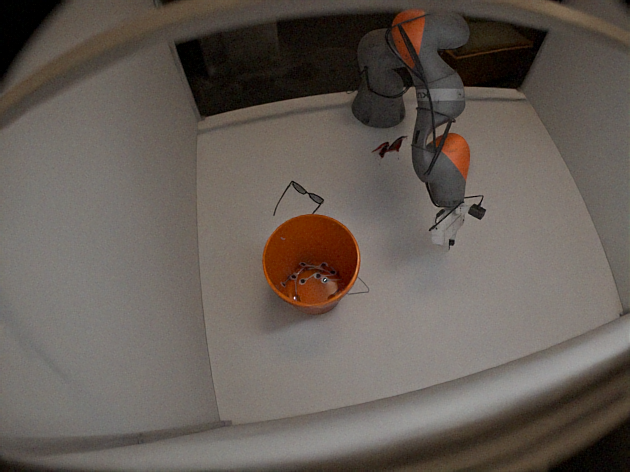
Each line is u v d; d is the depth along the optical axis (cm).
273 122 146.5
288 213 132.5
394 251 129.1
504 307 123.9
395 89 130.7
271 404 111.3
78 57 14.7
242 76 253.3
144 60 79.1
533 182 142.4
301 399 112.3
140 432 55.1
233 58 236.1
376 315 121.7
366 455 10.5
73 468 10.4
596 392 11.5
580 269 130.1
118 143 65.9
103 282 55.8
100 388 47.1
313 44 268.7
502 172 142.9
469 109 154.2
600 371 11.4
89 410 41.9
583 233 135.8
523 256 130.6
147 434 55.5
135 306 68.2
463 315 122.6
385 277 126.0
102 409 45.8
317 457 11.6
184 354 92.6
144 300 73.5
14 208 30.6
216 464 24.6
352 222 132.1
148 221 82.3
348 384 114.3
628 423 175.5
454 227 105.8
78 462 23.9
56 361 36.9
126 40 14.9
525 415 10.9
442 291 125.1
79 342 44.2
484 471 10.3
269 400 111.7
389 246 129.7
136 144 76.6
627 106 94.2
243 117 147.4
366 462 10.4
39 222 36.9
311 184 136.7
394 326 120.8
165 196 97.5
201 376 102.5
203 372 105.4
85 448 35.3
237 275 124.5
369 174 139.0
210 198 133.8
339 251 113.1
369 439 26.7
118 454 33.4
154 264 83.1
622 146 105.6
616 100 99.1
